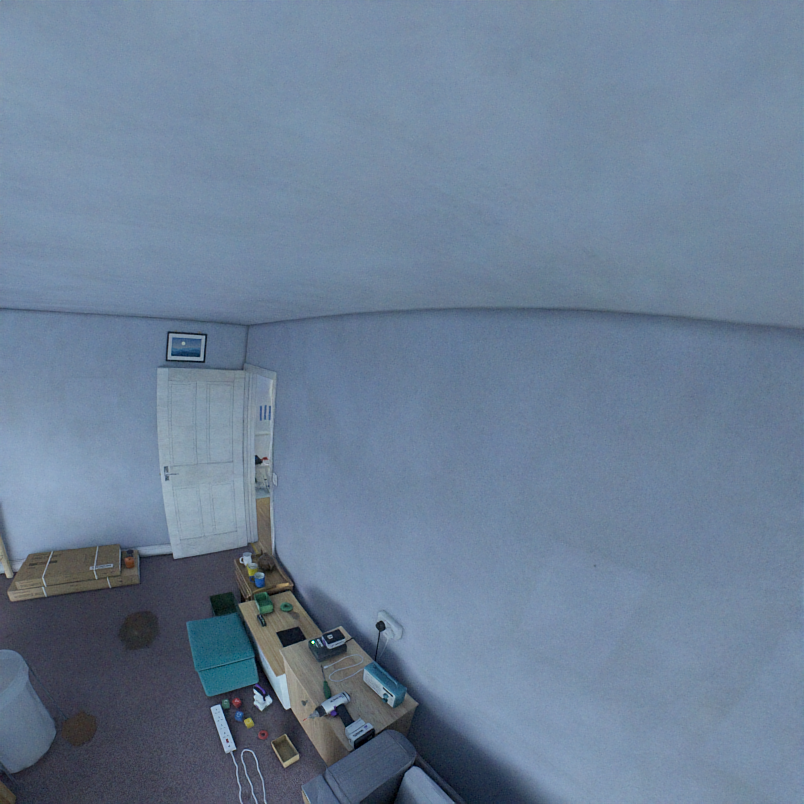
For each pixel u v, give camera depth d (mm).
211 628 1534
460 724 931
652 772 408
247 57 119
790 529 334
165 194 288
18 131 125
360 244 506
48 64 86
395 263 604
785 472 355
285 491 2163
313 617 1946
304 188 309
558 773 592
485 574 927
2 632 1040
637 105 117
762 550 370
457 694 962
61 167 184
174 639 1637
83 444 1978
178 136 185
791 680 272
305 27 102
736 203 158
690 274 322
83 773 640
